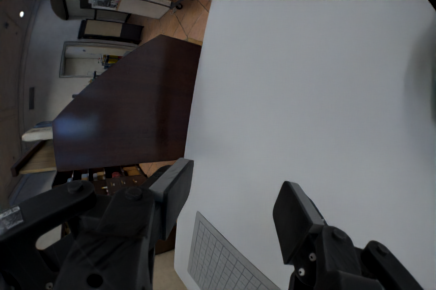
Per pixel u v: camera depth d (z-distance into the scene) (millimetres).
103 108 414
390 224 129
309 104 207
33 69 2297
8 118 1910
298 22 187
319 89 191
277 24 215
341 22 138
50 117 3060
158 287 1623
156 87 487
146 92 475
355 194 169
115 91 417
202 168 427
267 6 218
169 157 610
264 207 289
